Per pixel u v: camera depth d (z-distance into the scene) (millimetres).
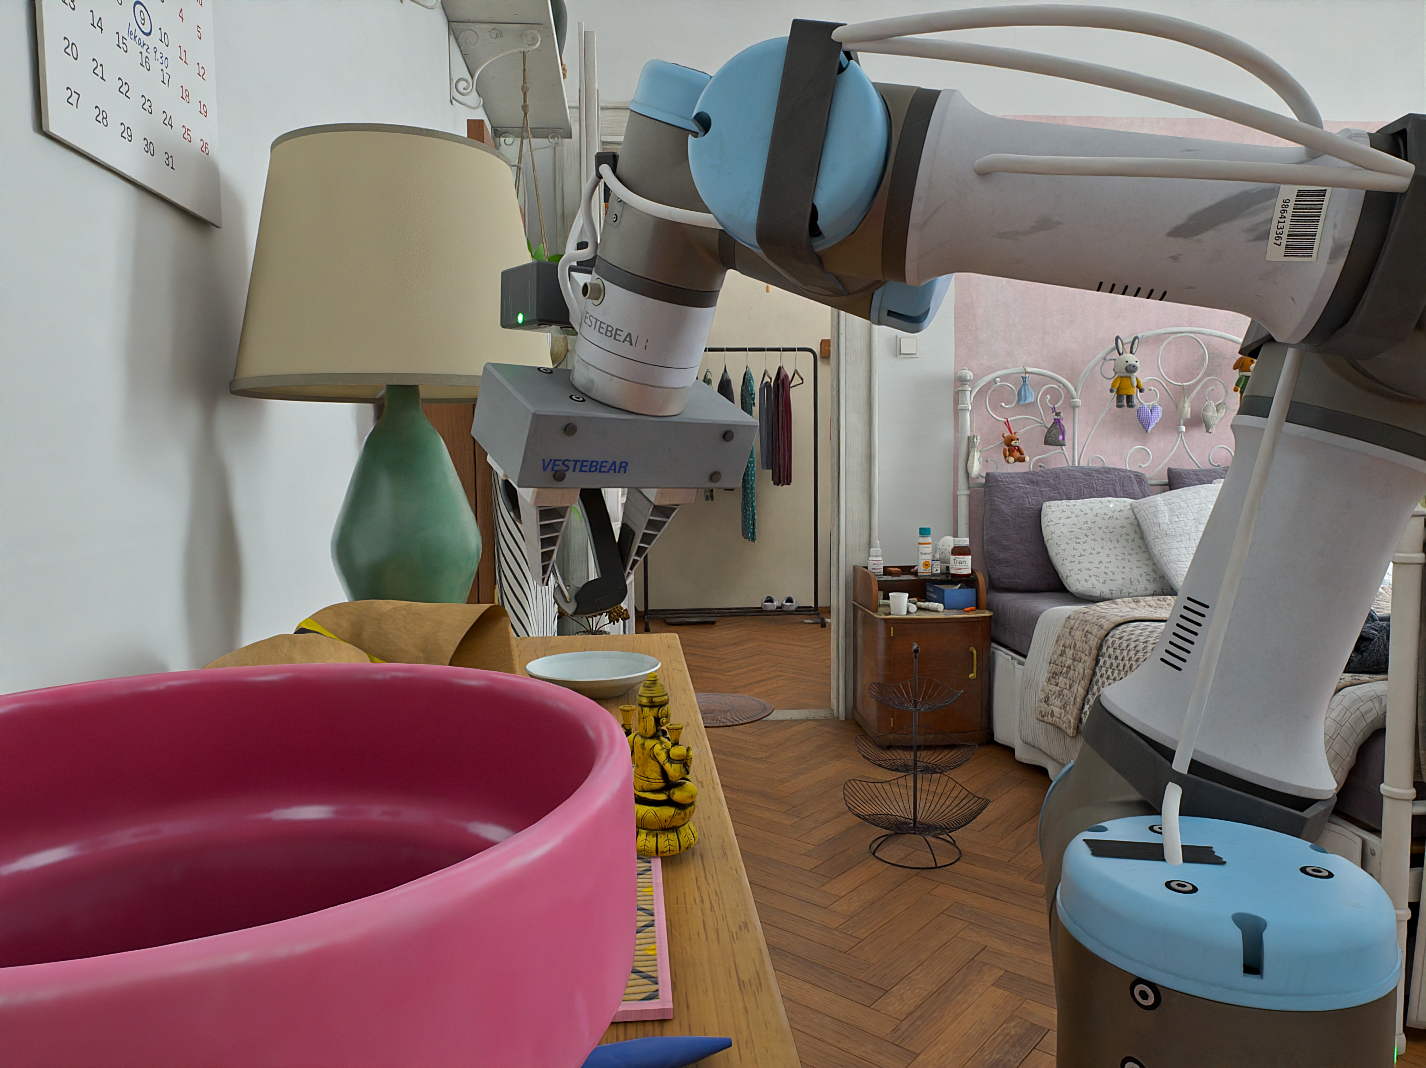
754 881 2259
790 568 6094
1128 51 3573
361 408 1239
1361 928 258
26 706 194
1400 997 1580
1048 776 2973
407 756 221
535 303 515
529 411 449
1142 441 3679
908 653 3208
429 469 804
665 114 425
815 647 5009
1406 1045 1612
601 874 136
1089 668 2533
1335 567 360
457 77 2006
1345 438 351
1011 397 3626
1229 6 3592
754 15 3454
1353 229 271
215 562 794
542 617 1607
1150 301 3644
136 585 666
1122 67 3575
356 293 707
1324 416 356
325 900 216
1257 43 3610
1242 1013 256
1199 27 251
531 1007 120
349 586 798
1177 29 252
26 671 543
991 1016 1707
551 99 2323
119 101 637
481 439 491
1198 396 3686
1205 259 292
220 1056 95
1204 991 258
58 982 90
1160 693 389
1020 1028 1670
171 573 717
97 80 611
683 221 398
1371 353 291
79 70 591
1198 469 3571
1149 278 303
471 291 739
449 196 738
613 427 473
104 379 629
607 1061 269
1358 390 349
